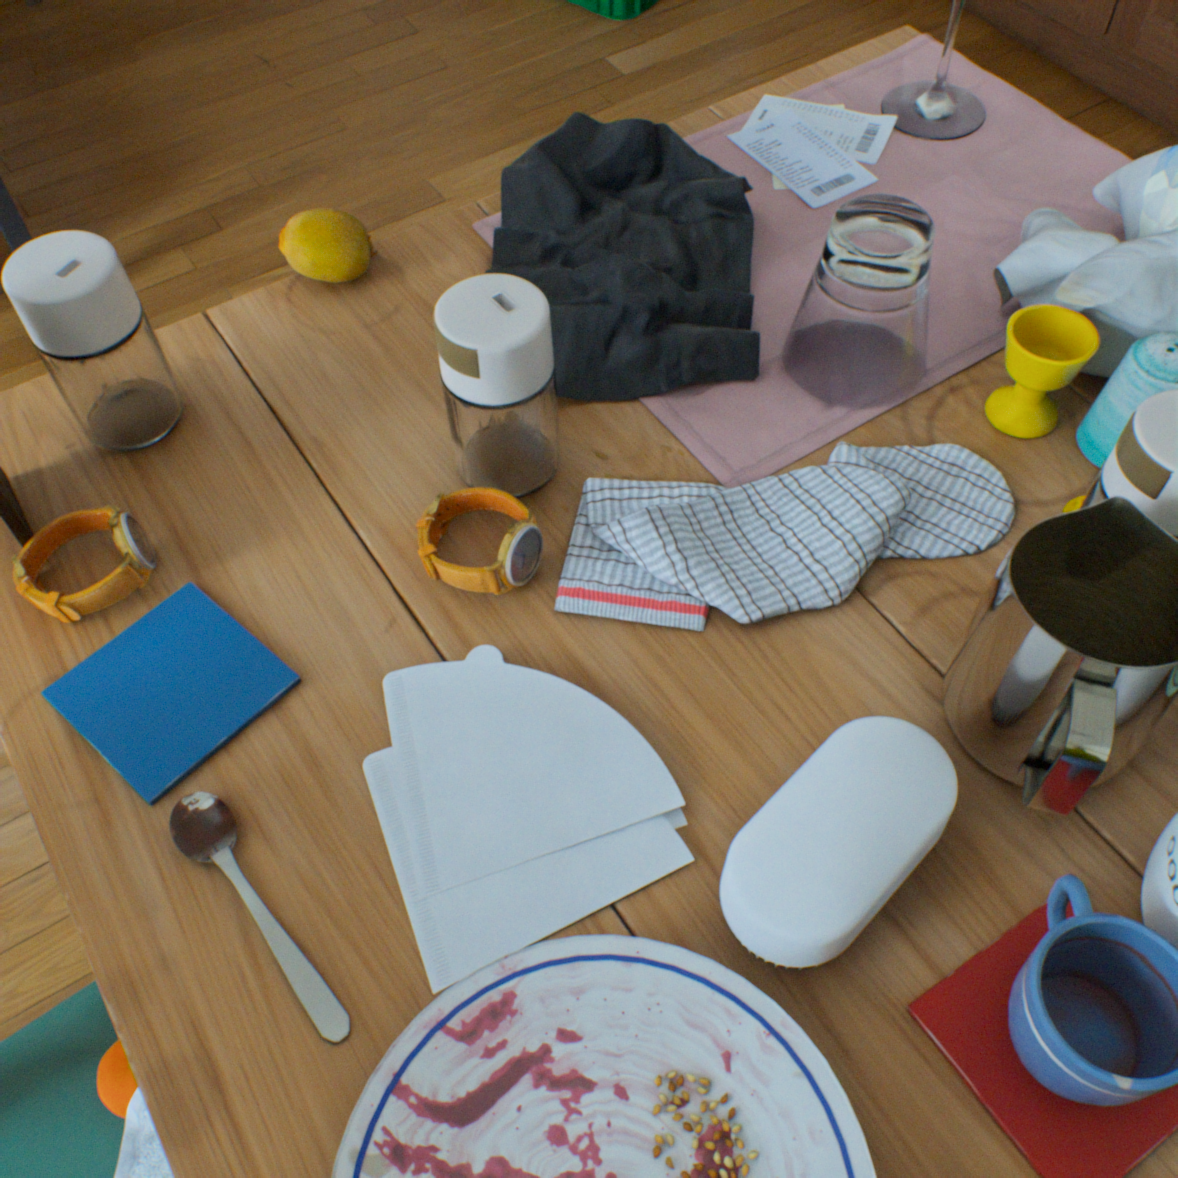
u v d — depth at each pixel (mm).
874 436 650
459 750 533
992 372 678
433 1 2422
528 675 552
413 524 619
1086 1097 412
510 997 454
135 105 2213
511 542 566
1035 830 509
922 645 567
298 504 629
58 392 685
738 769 529
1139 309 586
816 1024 462
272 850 511
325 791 527
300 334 710
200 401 678
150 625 578
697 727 542
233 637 572
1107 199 733
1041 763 493
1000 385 671
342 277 720
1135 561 493
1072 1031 446
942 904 490
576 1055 449
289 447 654
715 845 508
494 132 2137
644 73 2243
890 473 628
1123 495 511
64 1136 717
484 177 2056
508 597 589
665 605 579
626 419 662
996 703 486
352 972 478
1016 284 645
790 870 447
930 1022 457
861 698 550
